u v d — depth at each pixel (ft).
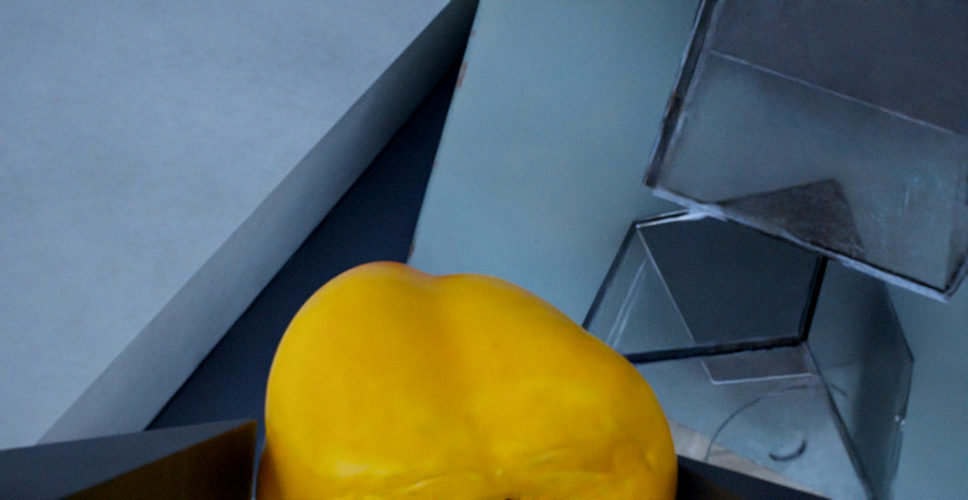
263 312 1.408
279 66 1.452
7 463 0.279
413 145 1.708
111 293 1.129
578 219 1.263
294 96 1.417
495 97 1.199
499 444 0.319
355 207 1.582
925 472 1.297
